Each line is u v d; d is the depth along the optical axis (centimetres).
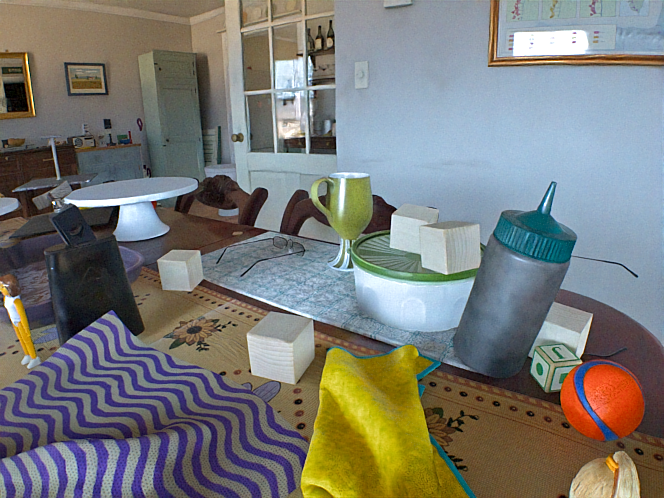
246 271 61.7
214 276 62.4
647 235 116.3
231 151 497.8
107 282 41.9
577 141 121.6
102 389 35.4
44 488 22.7
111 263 42.2
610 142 115.8
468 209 150.5
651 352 39.3
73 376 37.2
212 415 32.4
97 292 41.1
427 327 44.2
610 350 40.3
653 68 102.7
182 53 441.2
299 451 28.9
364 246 53.2
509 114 131.9
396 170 163.9
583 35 110.0
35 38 337.6
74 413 32.0
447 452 28.5
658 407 31.2
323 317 49.0
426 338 43.7
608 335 43.3
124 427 30.7
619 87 109.8
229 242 81.3
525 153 132.5
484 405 33.2
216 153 501.7
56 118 372.7
